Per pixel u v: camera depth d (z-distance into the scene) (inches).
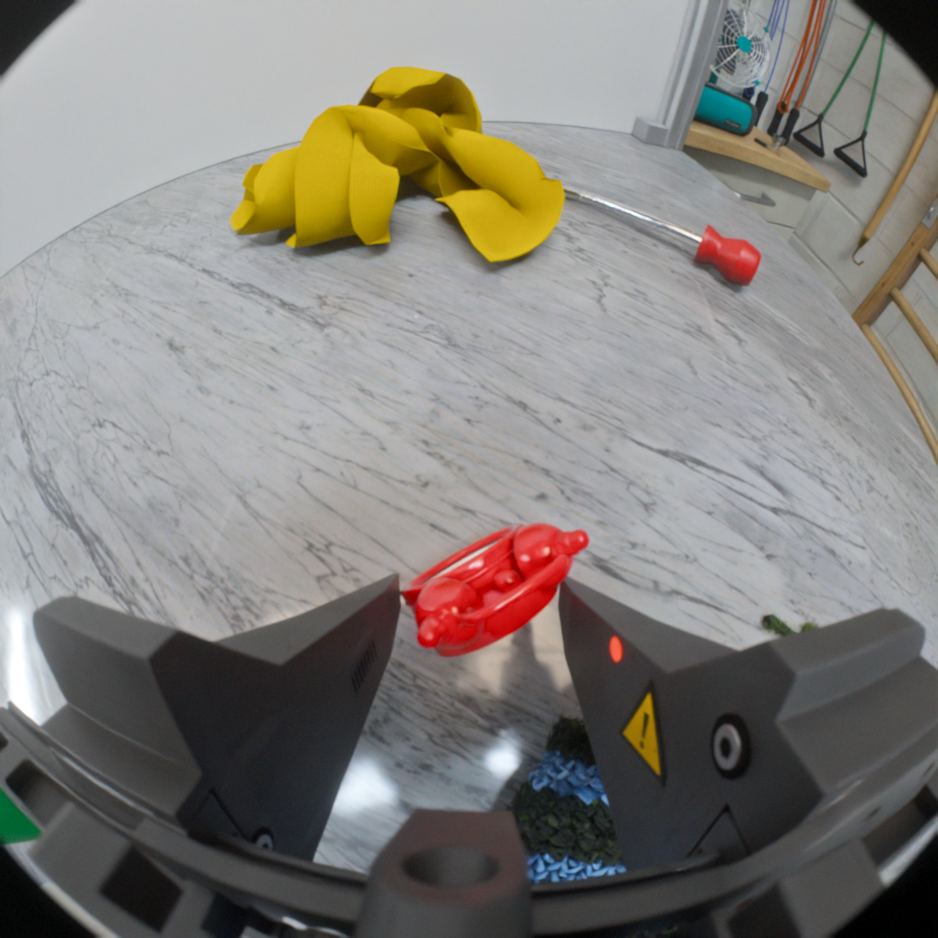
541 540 3.52
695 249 9.24
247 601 4.79
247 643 2.24
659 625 2.59
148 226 9.18
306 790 2.06
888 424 7.08
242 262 7.95
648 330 7.43
